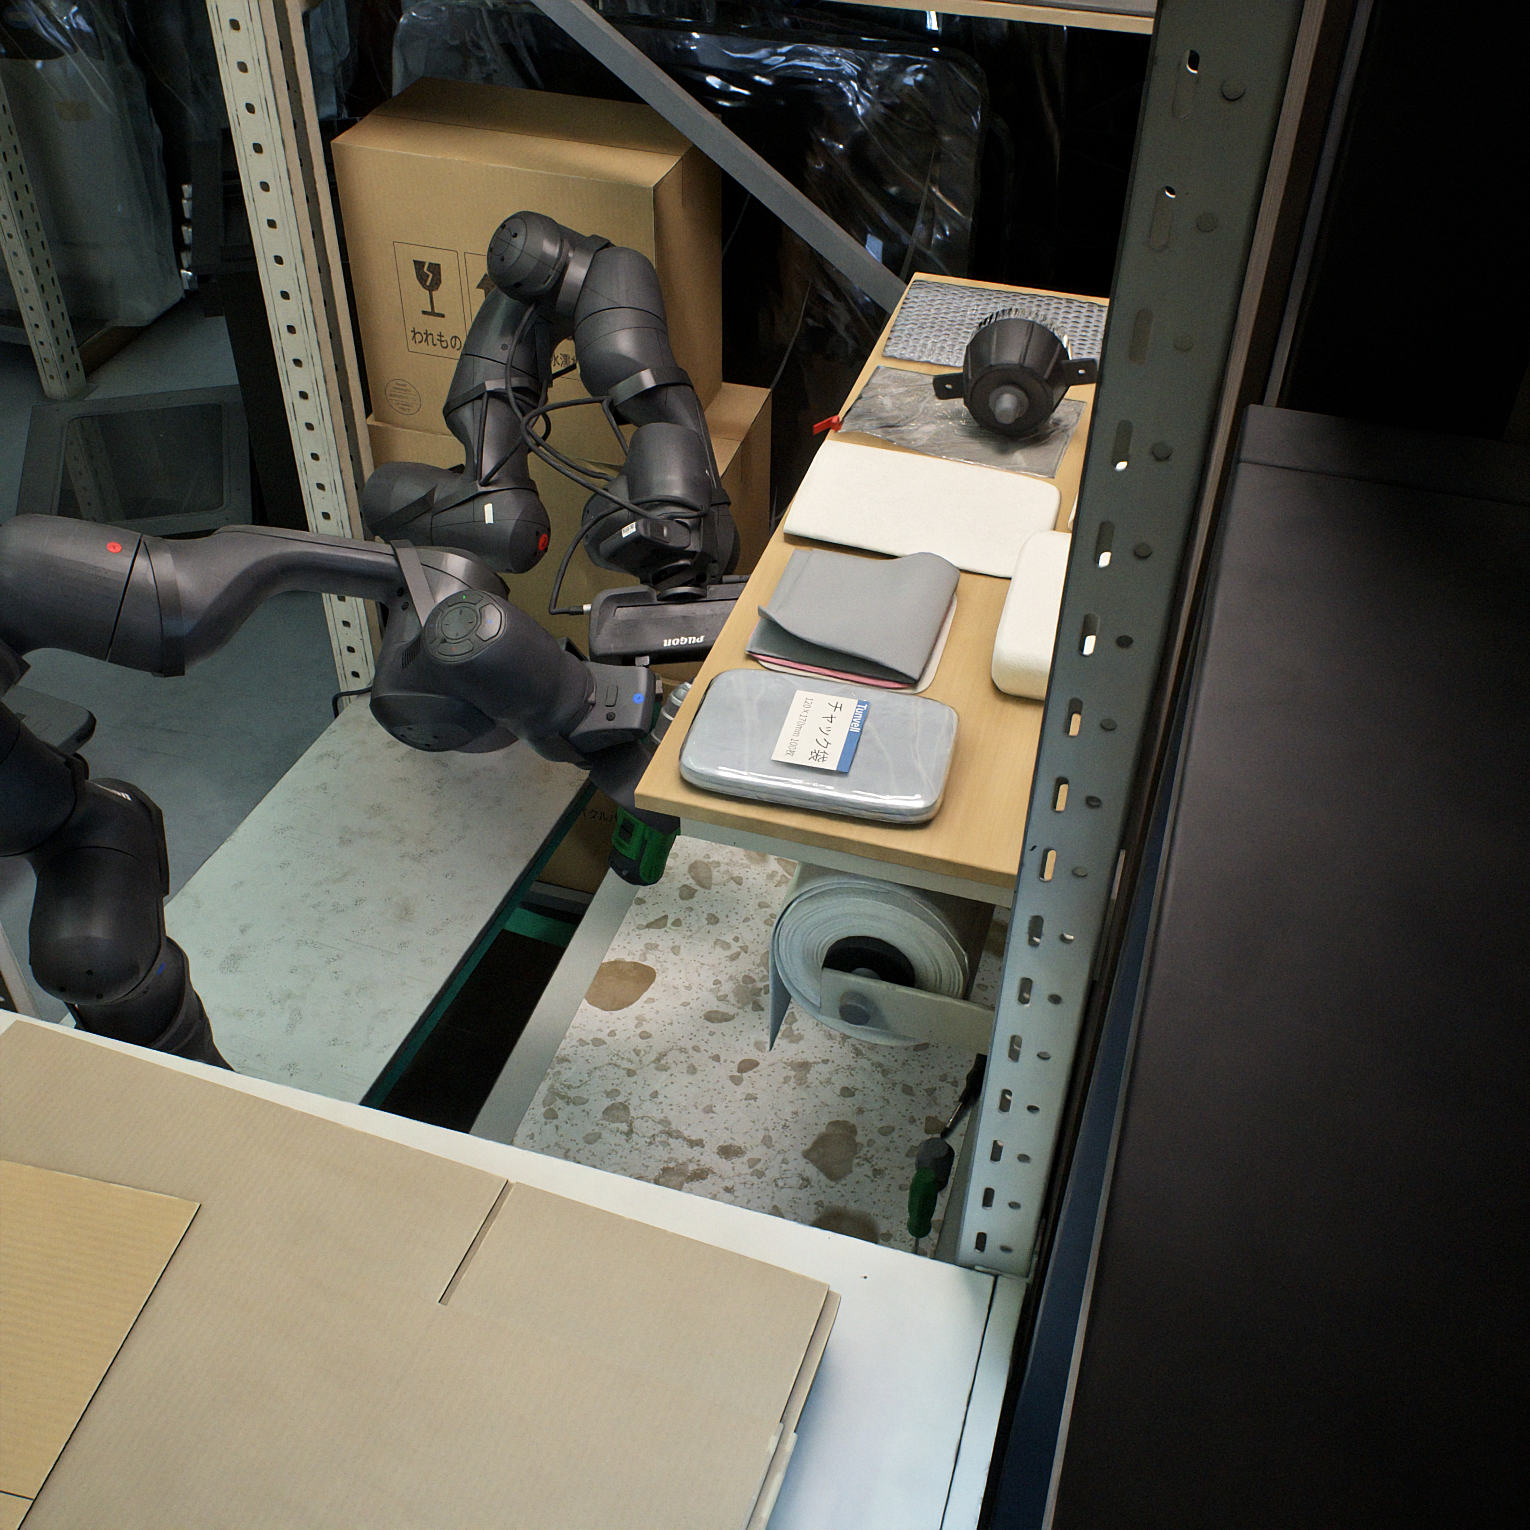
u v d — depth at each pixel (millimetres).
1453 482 595
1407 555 560
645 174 2161
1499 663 515
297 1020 1925
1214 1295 350
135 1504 934
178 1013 1688
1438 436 619
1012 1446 1094
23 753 1478
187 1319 1019
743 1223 1145
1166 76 611
